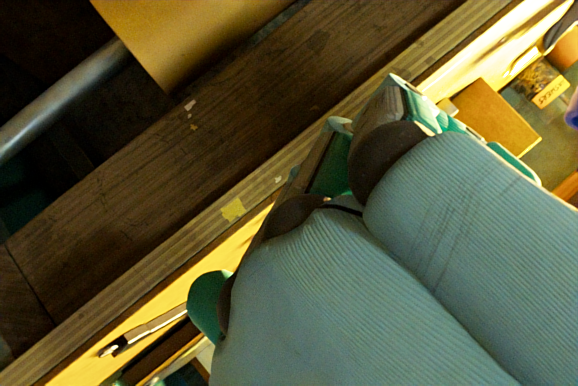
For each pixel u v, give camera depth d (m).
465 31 0.275
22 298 0.311
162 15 0.323
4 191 0.693
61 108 0.361
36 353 0.264
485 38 0.288
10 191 0.711
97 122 0.946
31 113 0.355
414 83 0.272
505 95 0.883
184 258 0.266
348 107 0.273
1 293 0.313
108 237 0.313
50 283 0.311
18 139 0.358
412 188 0.053
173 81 0.357
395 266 0.056
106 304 0.265
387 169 0.058
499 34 0.311
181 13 0.326
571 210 0.050
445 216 0.050
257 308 0.068
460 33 0.275
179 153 0.320
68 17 0.824
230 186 0.312
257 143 0.316
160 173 0.318
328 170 0.083
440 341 0.050
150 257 0.268
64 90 0.357
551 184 0.846
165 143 0.322
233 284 0.078
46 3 0.767
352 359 0.054
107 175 0.321
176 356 0.424
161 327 0.321
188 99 0.326
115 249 0.312
